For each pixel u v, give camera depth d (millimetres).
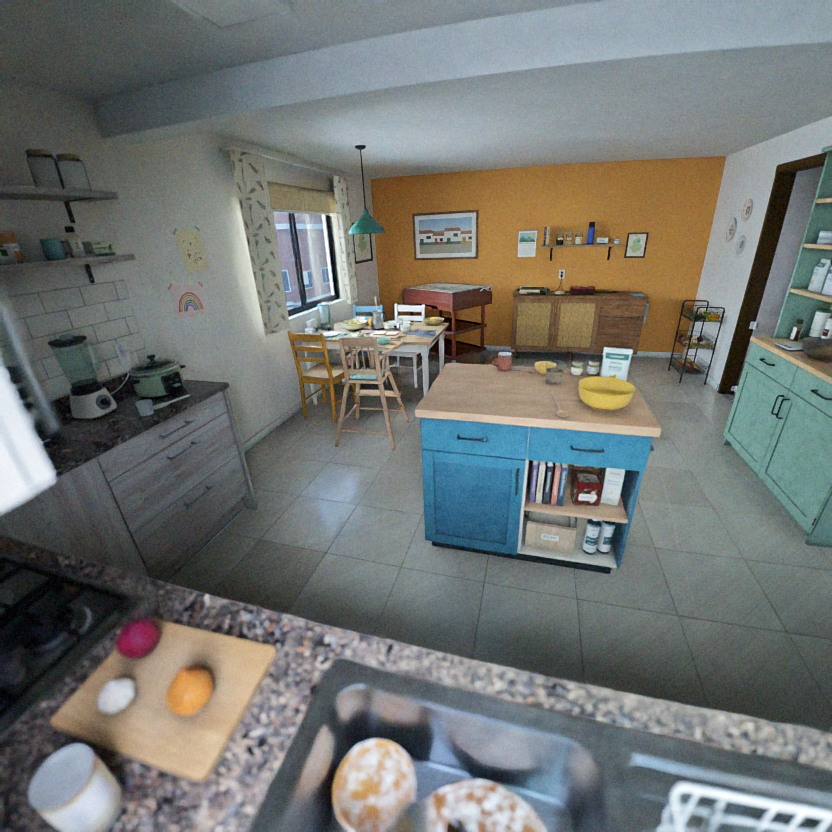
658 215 4657
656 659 1590
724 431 3104
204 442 2163
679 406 3850
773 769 539
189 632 778
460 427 1809
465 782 669
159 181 2368
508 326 5700
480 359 5349
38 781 478
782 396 2390
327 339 3798
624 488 1903
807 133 2887
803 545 2106
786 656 1556
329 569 2124
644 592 1897
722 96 2281
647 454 1622
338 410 4087
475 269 5497
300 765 580
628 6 1284
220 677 693
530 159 4338
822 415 2047
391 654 744
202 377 2846
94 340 2088
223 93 1757
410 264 5710
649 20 1285
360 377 3239
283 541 2336
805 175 3302
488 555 2175
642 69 1444
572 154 4100
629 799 529
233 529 2447
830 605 1754
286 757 589
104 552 1651
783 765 541
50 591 869
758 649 1594
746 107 2487
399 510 2563
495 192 5034
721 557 2069
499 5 1323
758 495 2529
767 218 3393
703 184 4409
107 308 2141
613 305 4797
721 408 3769
